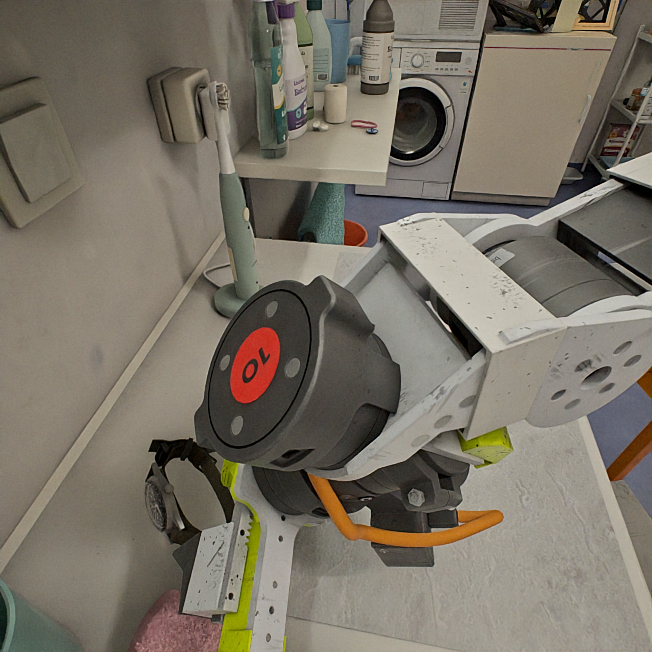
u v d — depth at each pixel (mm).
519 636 283
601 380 146
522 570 313
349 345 125
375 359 133
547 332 113
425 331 141
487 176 2470
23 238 313
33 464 346
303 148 724
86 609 297
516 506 349
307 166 665
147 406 429
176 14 483
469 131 2322
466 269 135
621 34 2455
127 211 433
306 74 779
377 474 173
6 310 305
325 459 136
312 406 114
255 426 124
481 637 283
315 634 286
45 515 347
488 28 2182
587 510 346
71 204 356
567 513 344
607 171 174
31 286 325
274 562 199
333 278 590
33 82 297
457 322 167
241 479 206
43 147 307
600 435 1384
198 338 503
